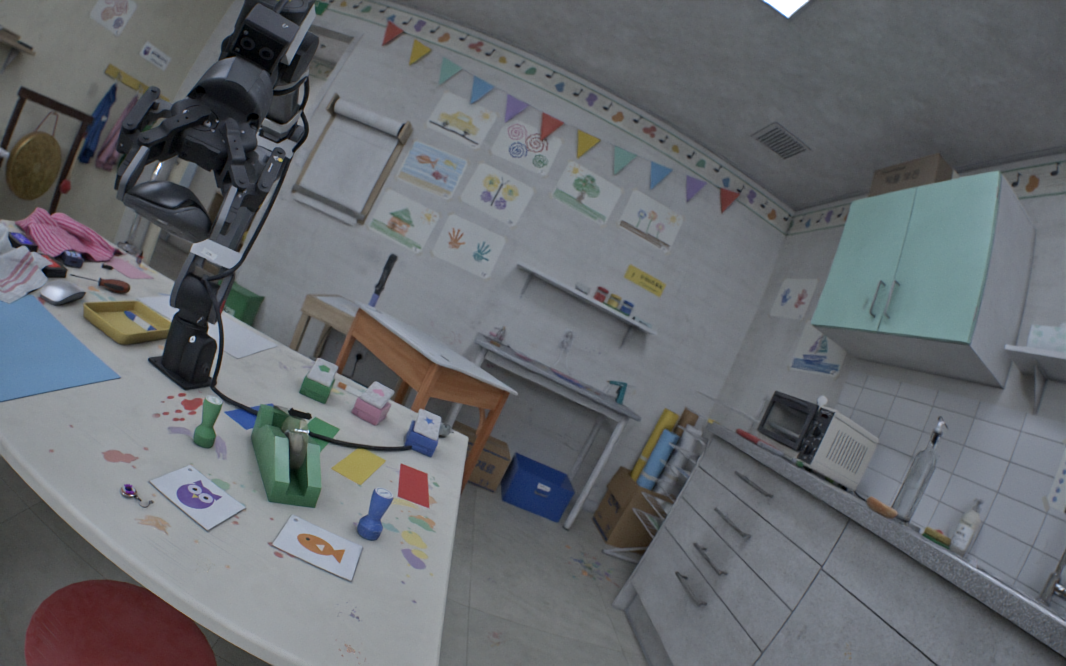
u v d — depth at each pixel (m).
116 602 0.384
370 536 0.486
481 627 1.268
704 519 1.480
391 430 0.865
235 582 0.309
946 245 1.064
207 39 2.168
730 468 1.481
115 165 1.979
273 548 0.381
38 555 0.523
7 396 0.261
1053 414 0.734
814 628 0.823
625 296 2.670
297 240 2.444
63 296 0.482
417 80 2.398
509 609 1.432
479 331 2.612
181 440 0.440
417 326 2.575
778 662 0.859
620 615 1.689
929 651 0.520
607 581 1.957
